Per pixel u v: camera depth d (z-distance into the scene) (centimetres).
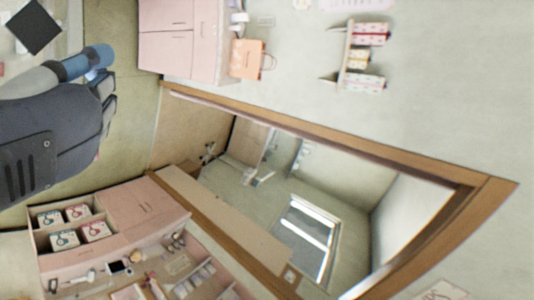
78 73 10.7
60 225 146.8
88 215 165.7
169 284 88.8
